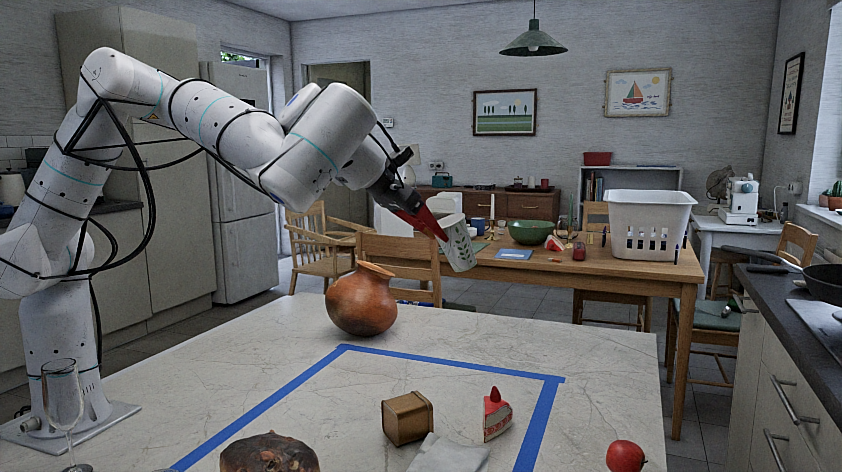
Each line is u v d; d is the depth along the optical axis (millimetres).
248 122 867
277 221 5995
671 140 4542
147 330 3637
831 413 835
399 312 1872
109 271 3272
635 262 2385
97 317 1178
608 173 4756
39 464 1012
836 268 1249
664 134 4554
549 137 4914
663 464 999
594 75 4678
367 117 872
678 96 4464
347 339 1626
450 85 5175
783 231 2550
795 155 3425
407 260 2672
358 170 977
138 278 3467
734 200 3307
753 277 1515
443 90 5210
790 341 1070
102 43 3332
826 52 2969
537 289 4628
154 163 3525
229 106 896
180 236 3766
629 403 1227
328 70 6157
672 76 4455
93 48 3367
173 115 934
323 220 3345
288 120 918
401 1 4882
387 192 1020
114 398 1267
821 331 1082
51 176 953
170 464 1010
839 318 1148
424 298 2289
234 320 1811
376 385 1324
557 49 2712
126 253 3374
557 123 4865
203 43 4617
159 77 983
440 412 1193
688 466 2146
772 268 1552
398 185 999
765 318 1278
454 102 5190
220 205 4014
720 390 2781
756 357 1473
